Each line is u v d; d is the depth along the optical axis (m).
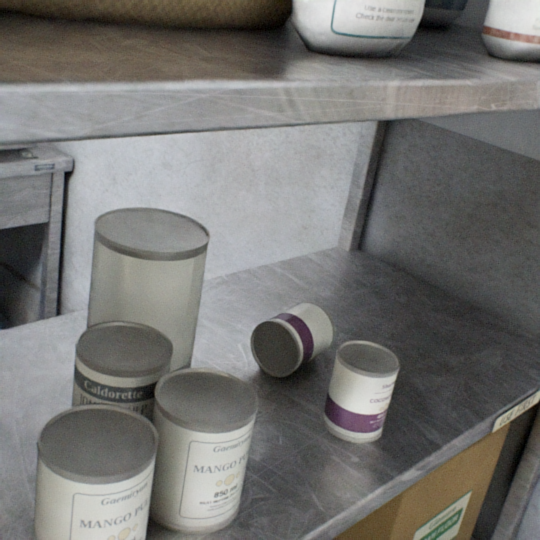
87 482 0.585
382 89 0.534
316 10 0.583
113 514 0.605
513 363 1.152
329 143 1.497
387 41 0.633
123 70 0.402
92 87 0.365
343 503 0.792
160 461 0.699
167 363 0.759
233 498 0.725
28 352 0.950
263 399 0.945
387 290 1.323
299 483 0.810
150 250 0.858
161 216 0.970
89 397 0.743
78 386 0.751
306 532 0.744
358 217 1.439
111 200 2.052
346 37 0.593
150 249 0.868
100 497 0.593
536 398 1.101
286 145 1.577
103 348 0.761
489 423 0.999
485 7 1.226
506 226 1.268
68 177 2.180
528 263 1.253
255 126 0.457
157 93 0.393
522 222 1.248
